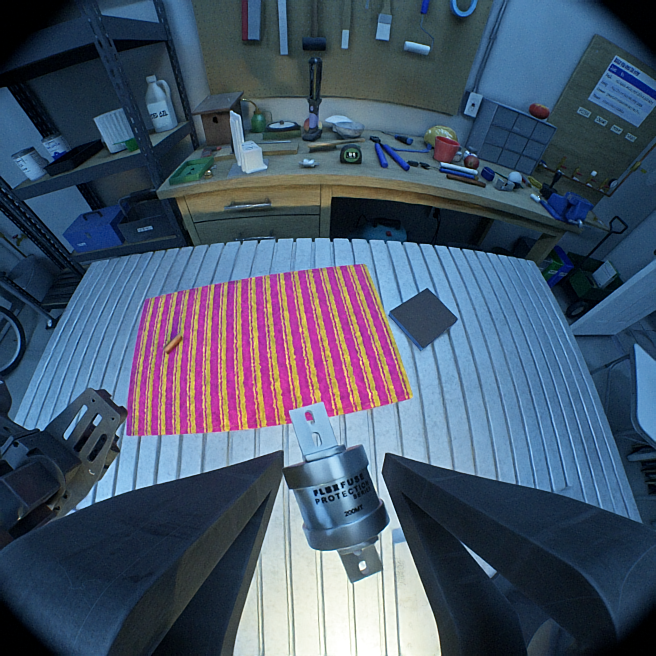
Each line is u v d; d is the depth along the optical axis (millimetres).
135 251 1060
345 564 61
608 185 981
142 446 339
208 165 715
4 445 93
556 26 489
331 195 799
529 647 145
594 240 1476
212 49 619
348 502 63
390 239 1171
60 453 125
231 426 374
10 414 964
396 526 308
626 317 1282
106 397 167
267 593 244
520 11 480
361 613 234
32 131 685
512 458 367
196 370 417
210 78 720
